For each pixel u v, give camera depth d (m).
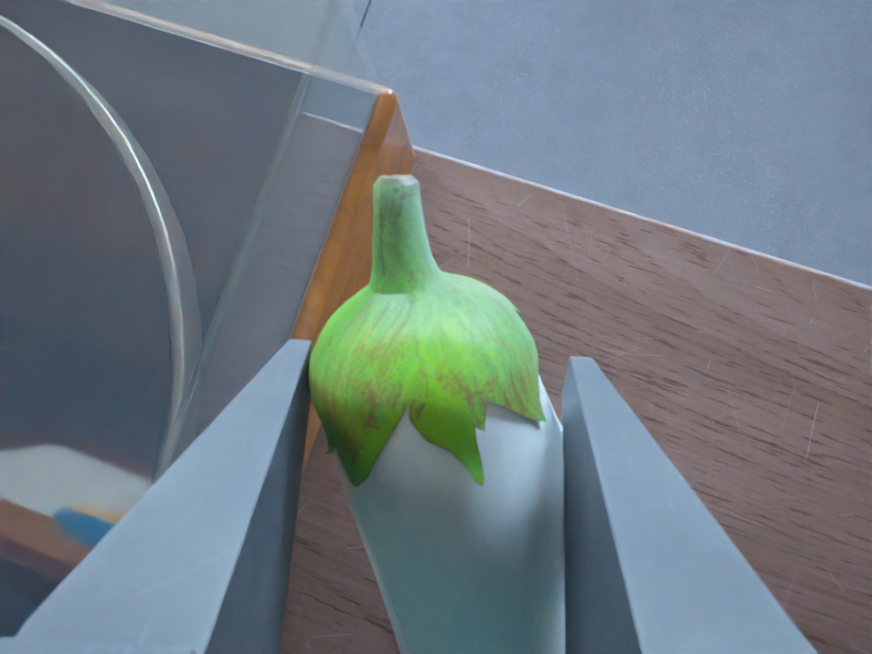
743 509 0.278
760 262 0.288
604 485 0.113
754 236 1.135
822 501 0.276
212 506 0.105
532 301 0.295
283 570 0.131
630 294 0.291
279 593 0.128
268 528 0.116
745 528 0.277
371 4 1.236
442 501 0.129
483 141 1.191
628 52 1.187
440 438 0.123
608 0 1.200
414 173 0.305
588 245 0.295
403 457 0.126
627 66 1.184
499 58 1.205
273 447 0.117
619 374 0.288
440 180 0.304
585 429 0.127
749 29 1.173
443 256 0.300
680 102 1.170
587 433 0.125
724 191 1.147
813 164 1.139
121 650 0.081
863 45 1.154
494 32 1.211
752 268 0.288
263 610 0.116
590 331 0.291
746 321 0.286
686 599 0.095
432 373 0.121
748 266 0.289
